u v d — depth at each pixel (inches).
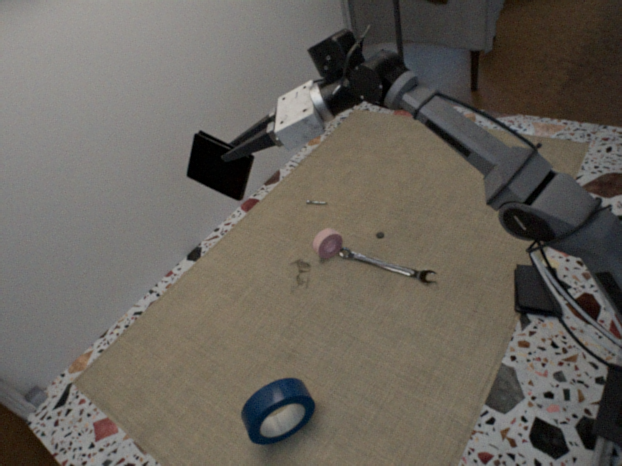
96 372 36.28
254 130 29.16
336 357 32.73
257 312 37.55
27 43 28.79
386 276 37.54
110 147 35.50
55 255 34.08
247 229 46.21
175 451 29.82
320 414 29.71
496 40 137.24
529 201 20.51
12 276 31.84
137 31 34.76
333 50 24.59
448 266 36.92
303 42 51.18
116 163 36.29
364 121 57.90
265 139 27.47
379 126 56.16
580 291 32.51
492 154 21.27
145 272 41.50
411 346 32.10
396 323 33.84
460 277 35.79
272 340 35.06
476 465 25.42
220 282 41.18
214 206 46.54
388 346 32.50
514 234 21.89
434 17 107.04
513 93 111.29
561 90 107.72
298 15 49.30
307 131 25.90
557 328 30.72
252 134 29.35
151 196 39.89
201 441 29.98
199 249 45.49
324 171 51.20
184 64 39.08
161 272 43.06
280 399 26.24
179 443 30.20
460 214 41.24
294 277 39.62
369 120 57.83
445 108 22.59
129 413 32.76
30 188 31.34
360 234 42.06
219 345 35.79
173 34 37.41
